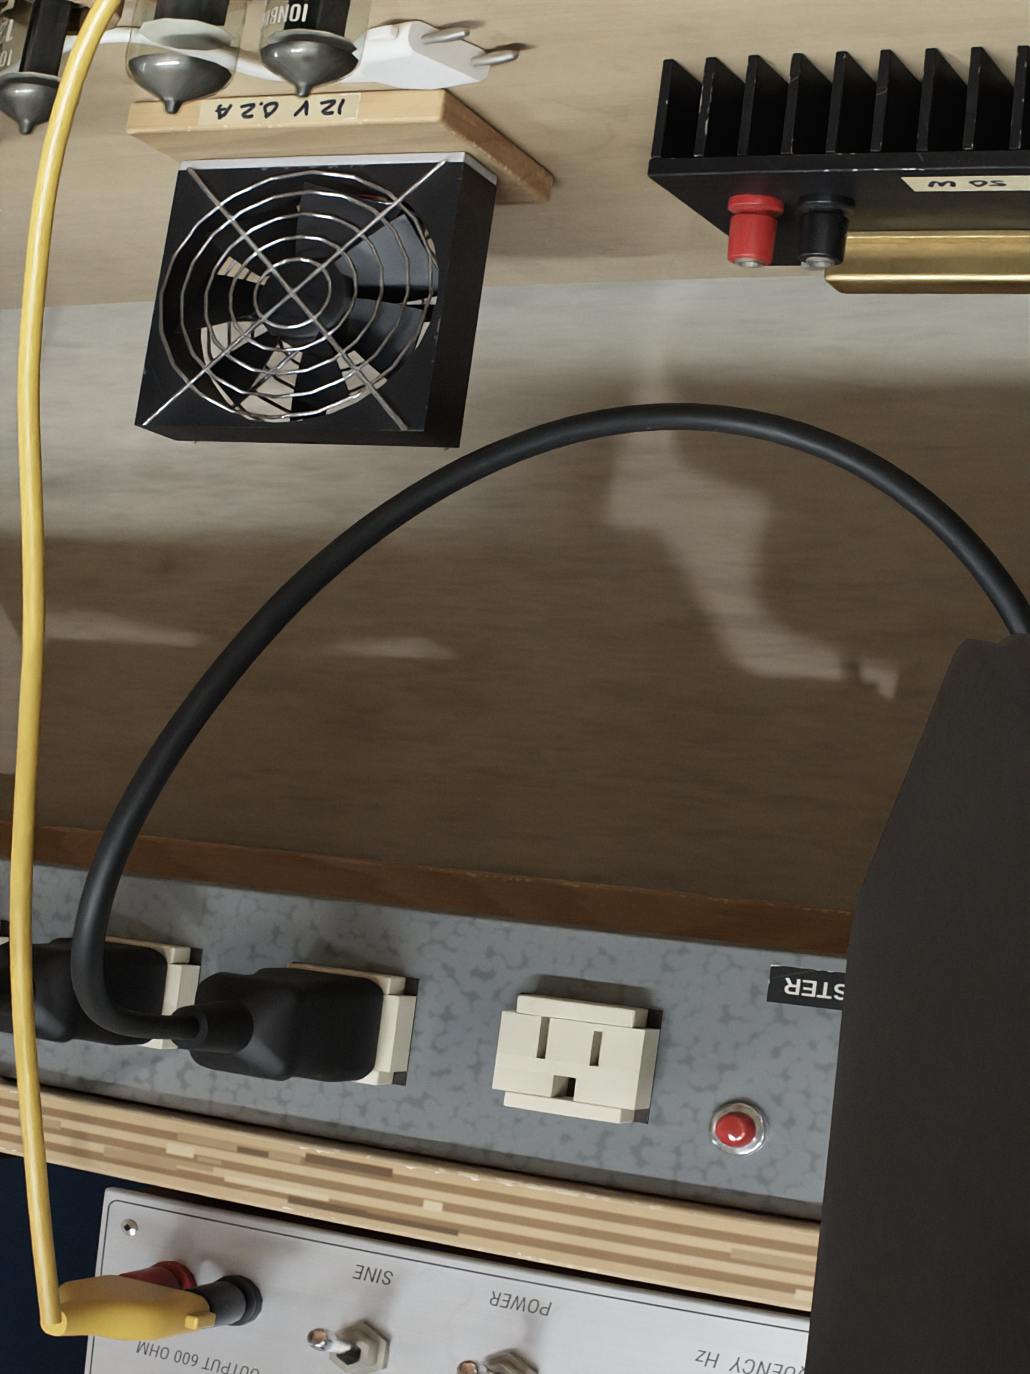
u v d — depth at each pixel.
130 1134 0.551
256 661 0.922
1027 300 0.790
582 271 0.833
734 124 0.601
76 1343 0.658
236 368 0.686
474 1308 0.524
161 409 0.680
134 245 0.851
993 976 0.059
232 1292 0.542
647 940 0.503
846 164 0.568
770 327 0.835
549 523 0.868
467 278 0.668
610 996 0.506
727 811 0.818
